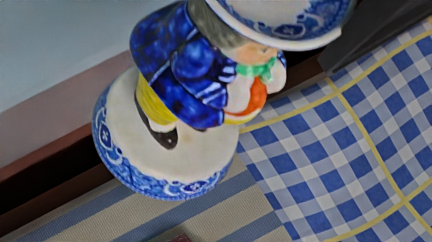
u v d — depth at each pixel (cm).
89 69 68.7
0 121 68.6
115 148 42.1
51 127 73.5
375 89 71.4
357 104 71.0
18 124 70.4
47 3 58.7
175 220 68.5
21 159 75.5
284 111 70.9
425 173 69.3
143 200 69.0
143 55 38.5
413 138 70.1
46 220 69.4
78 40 64.5
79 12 61.5
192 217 68.5
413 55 72.2
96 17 63.1
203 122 38.5
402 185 69.0
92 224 68.5
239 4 33.4
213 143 43.3
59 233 68.4
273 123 70.6
